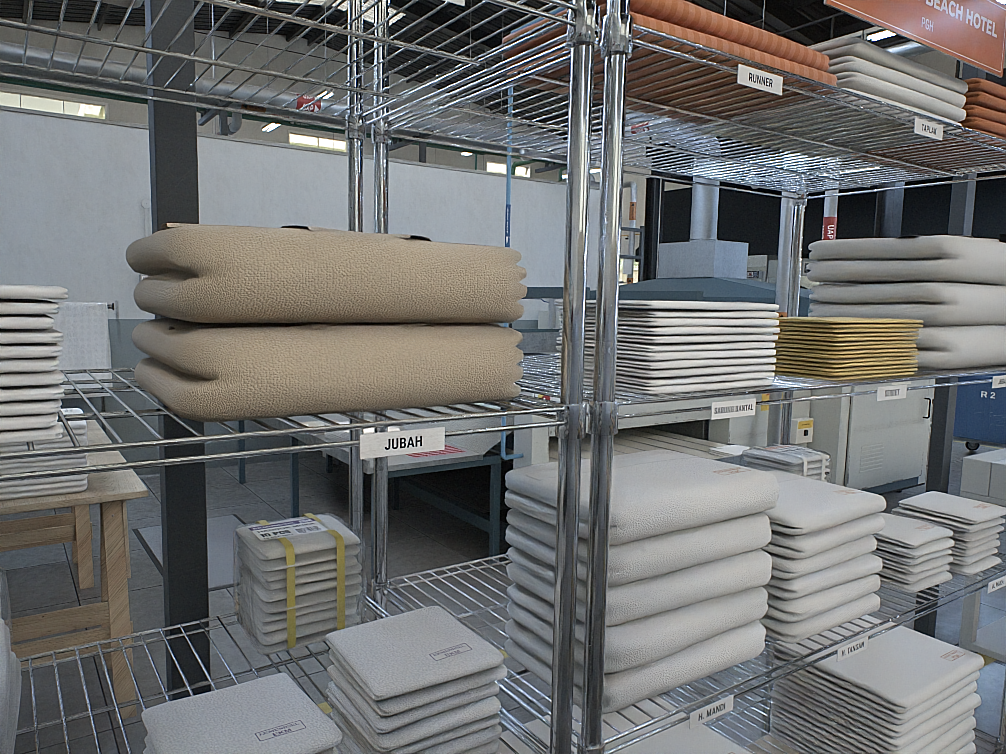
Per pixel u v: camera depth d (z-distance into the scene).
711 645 1.007
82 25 14.730
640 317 0.902
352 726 0.775
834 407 4.877
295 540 1.076
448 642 0.813
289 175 6.090
